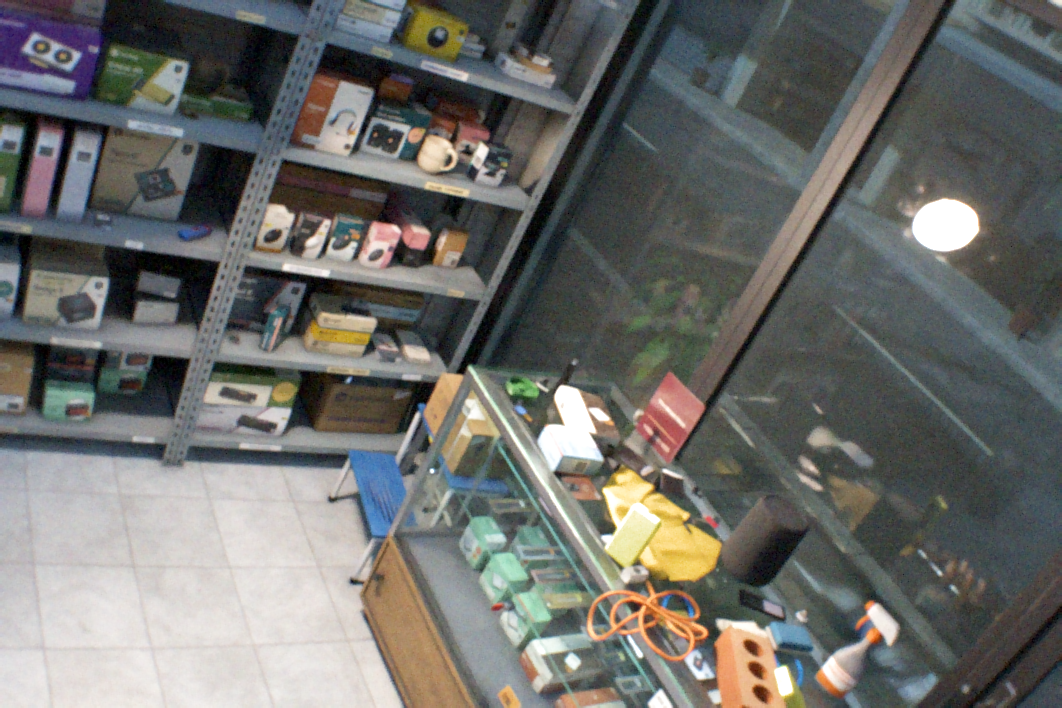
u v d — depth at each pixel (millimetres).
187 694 2254
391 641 2606
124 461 2856
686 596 1936
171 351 2694
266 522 2942
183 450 2934
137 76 2224
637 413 2396
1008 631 1820
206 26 2583
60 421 2691
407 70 2764
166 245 2480
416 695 2471
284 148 2470
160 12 2490
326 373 3218
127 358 2862
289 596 2721
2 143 2110
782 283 2464
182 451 3030
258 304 2925
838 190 2338
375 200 3007
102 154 2378
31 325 2457
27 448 2684
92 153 2258
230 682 2354
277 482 3129
